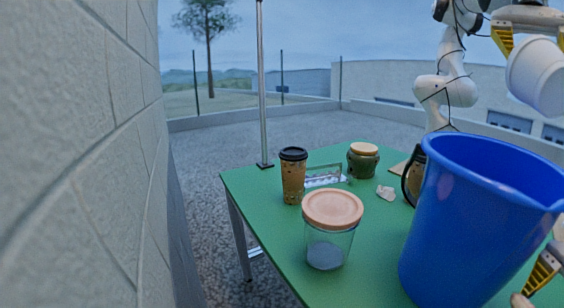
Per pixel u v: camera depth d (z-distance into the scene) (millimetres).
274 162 854
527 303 74
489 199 139
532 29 125
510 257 119
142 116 560
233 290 912
